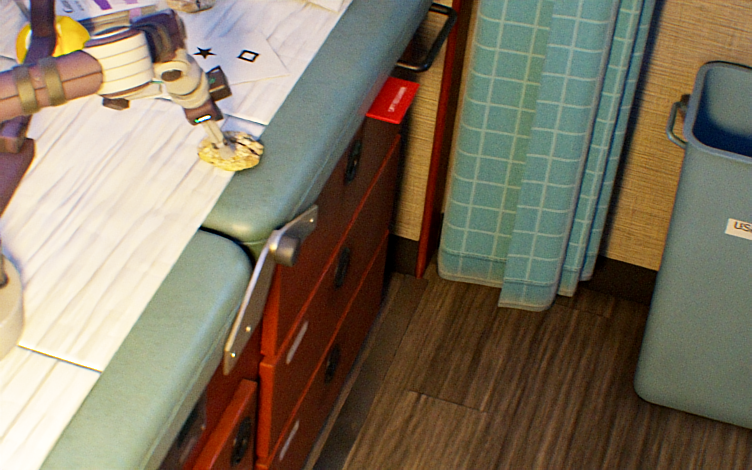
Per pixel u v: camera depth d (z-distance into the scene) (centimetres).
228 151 176.4
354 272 236.4
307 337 216.0
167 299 162.9
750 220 242.5
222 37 201.9
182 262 167.6
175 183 177.7
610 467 260.0
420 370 274.0
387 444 259.5
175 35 153.3
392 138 237.5
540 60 238.9
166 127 186.0
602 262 290.6
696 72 261.4
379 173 235.6
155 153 181.8
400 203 284.4
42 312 159.0
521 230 253.1
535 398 271.2
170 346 157.5
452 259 264.6
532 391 272.5
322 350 228.4
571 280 264.8
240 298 168.2
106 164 179.2
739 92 257.2
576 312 289.9
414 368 274.3
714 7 253.4
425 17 259.8
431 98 268.9
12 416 147.4
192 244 170.2
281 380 207.3
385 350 276.9
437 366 275.2
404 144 276.4
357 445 258.7
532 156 244.1
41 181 175.9
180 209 174.4
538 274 258.2
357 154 215.3
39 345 155.2
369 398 267.3
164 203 174.9
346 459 256.0
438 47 221.8
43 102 139.6
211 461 183.5
